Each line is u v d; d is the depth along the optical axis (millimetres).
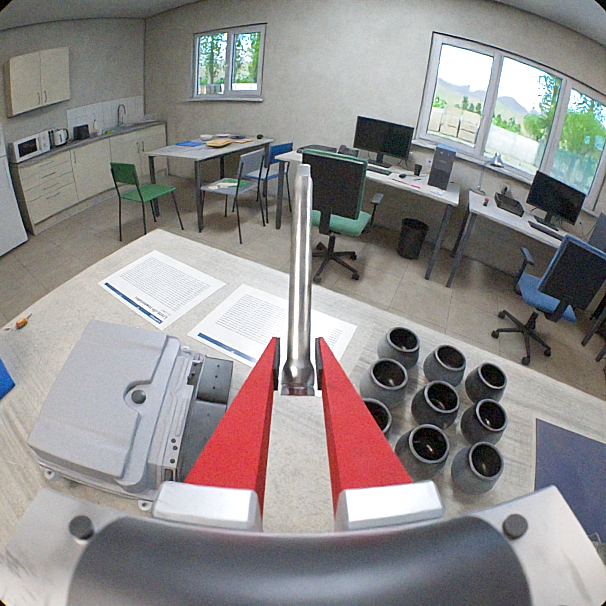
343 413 103
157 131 3760
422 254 2934
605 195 1879
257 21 2494
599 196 1928
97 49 2579
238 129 3443
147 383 425
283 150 2861
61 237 2700
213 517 59
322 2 2127
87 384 380
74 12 1771
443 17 1779
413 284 2489
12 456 328
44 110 2435
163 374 448
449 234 3006
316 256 2520
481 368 547
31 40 1684
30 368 475
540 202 2108
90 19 2177
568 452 424
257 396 113
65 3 1431
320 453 444
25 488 297
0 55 1447
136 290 705
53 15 1593
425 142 2649
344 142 2994
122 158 3452
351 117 2801
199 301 695
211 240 2764
